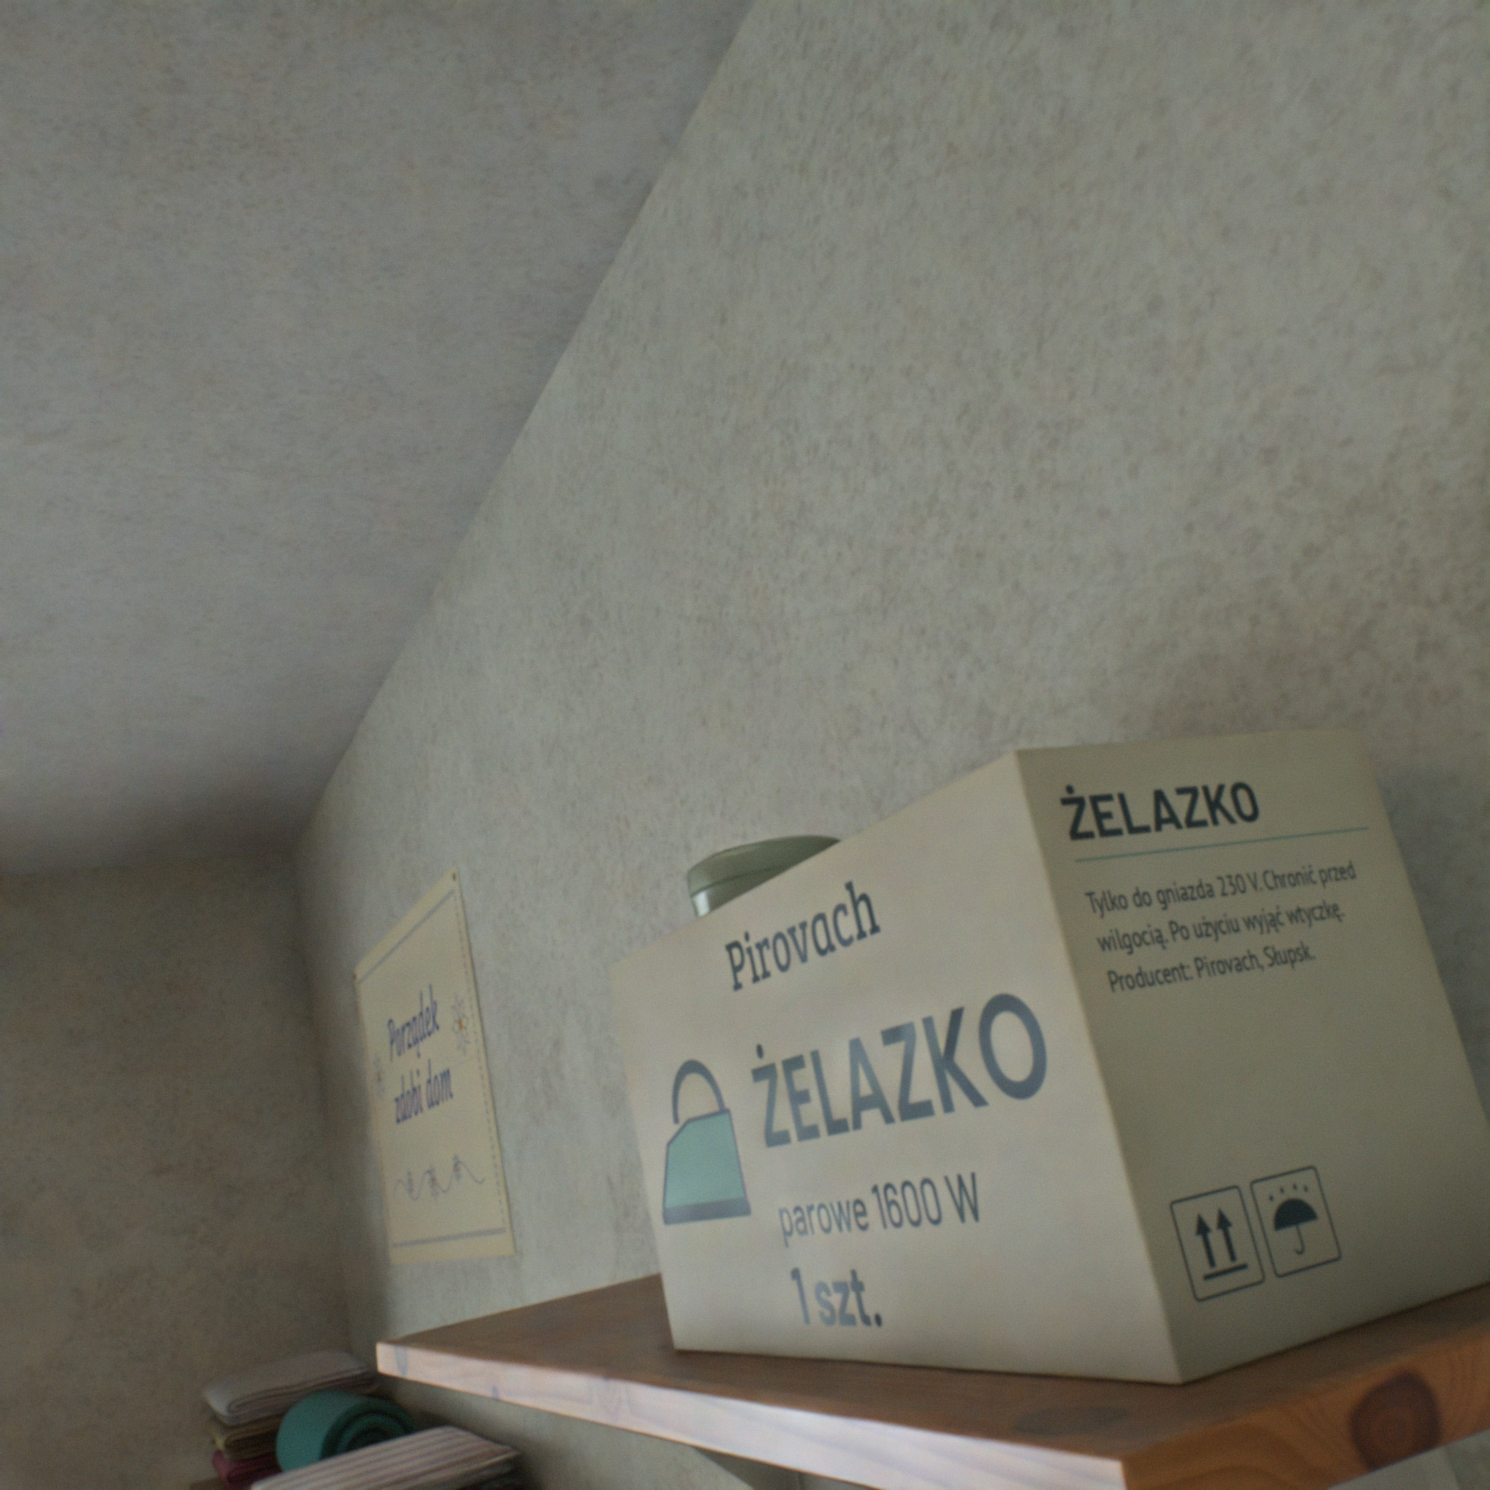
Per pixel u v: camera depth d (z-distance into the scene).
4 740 1.745
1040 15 0.632
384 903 1.885
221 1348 2.219
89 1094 2.254
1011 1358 0.422
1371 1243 0.402
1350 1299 0.393
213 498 1.284
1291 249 0.522
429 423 1.231
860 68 0.759
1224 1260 0.380
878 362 0.763
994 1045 0.419
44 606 1.424
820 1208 0.512
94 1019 2.288
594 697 1.165
